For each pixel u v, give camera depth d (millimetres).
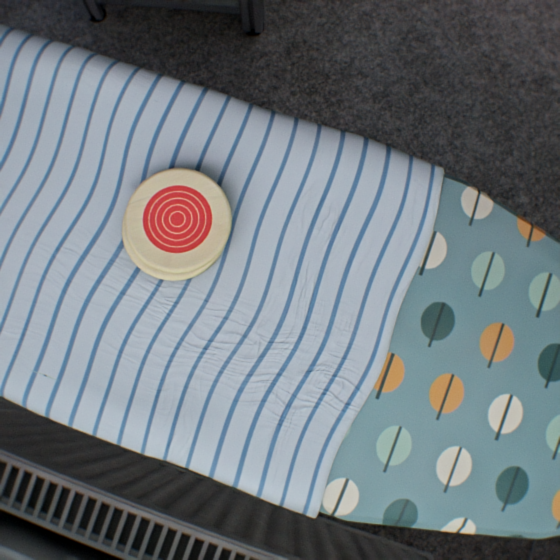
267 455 875
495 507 868
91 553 1107
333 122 1850
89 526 1014
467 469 872
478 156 1838
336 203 908
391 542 1557
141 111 923
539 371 884
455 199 910
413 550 1545
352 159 913
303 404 881
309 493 873
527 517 869
